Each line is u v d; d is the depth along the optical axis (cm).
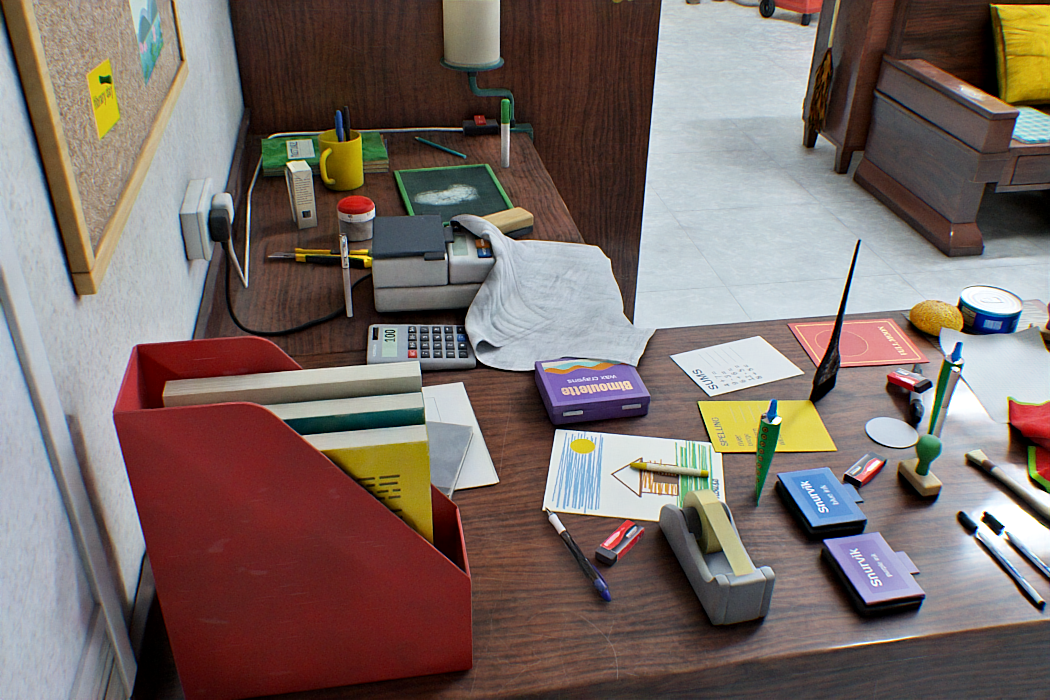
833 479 108.2
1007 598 95.8
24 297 60.4
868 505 107.4
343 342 135.2
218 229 125.7
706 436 117.8
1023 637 94.0
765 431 102.5
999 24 346.1
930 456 106.6
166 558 74.8
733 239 342.1
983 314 137.6
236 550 75.6
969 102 316.2
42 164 70.9
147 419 68.0
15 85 66.5
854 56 375.3
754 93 490.0
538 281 151.4
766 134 437.3
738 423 119.7
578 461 113.1
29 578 59.1
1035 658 96.7
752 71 524.0
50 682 61.3
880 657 91.7
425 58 205.0
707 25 611.4
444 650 85.6
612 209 231.3
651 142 426.1
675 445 116.0
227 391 75.4
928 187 344.3
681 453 114.6
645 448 115.4
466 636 85.2
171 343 75.4
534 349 134.1
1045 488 110.3
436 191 180.3
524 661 88.3
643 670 87.6
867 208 367.3
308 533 75.9
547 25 205.7
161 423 68.4
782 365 131.5
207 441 69.8
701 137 432.6
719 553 97.4
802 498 105.3
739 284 313.1
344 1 196.2
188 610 78.0
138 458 69.6
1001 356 134.3
